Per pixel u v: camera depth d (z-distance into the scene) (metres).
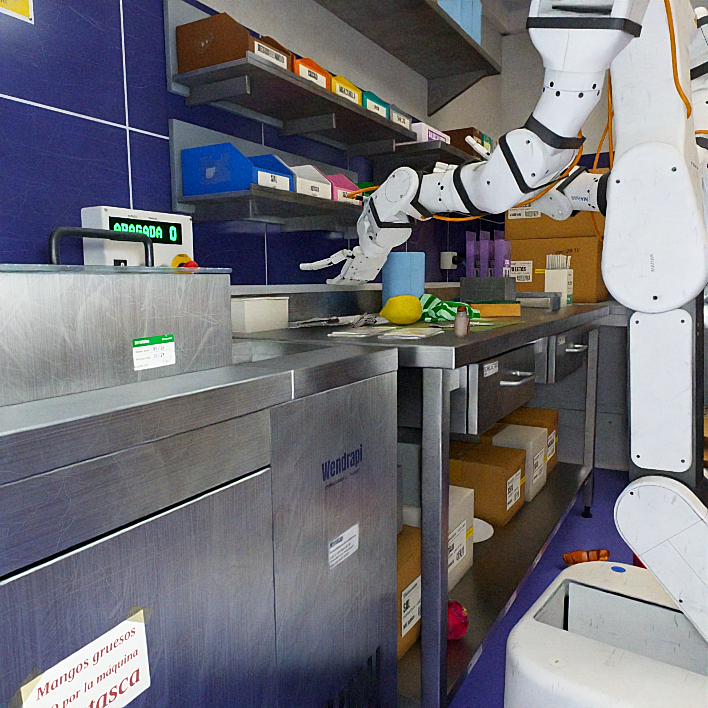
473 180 1.076
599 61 0.869
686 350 0.991
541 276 2.902
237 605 0.703
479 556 1.770
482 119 3.150
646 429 1.039
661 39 0.958
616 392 3.263
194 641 0.645
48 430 0.489
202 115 1.456
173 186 1.376
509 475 1.995
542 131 0.950
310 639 0.845
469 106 2.980
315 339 1.174
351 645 0.948
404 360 1.072
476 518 2.000
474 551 1.803
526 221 2.913
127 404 0.559
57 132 1.141
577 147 1.011
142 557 0.579
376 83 2.174
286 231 1.725
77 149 1.178
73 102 1.165
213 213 1.396
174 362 0.726
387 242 1.283
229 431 0.678
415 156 2.093
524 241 2.924
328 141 1.894
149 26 1.309
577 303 2.816
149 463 0.583
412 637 1.333
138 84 1.292
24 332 0.566
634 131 1.002
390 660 1.075
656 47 0.966
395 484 1.054
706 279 0.926
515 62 3.338
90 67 1.193
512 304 1.830
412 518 1.527
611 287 0.999
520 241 2.933
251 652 0.730
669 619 1.198
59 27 1.133
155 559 0.593
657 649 1.217
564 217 1.360
